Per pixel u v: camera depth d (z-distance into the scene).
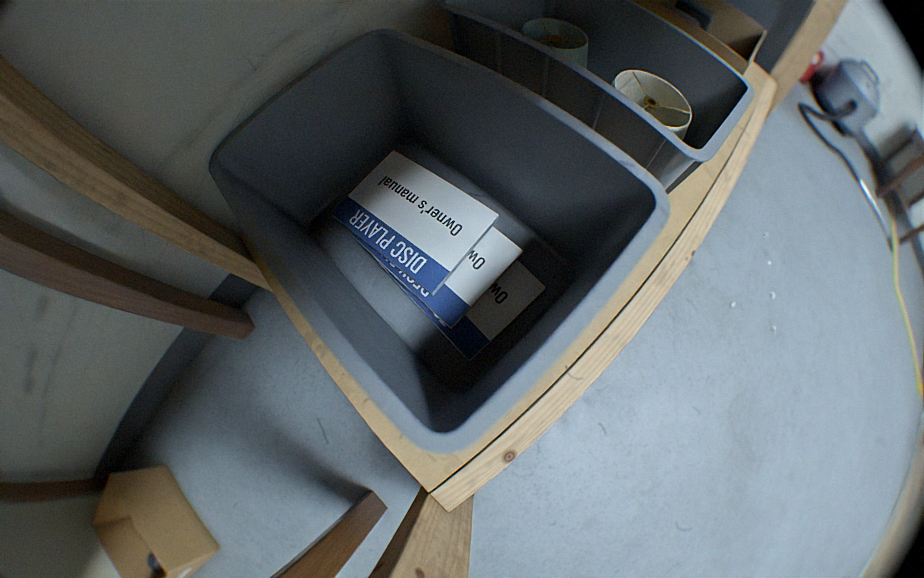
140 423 0.616
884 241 0.428
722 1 0.338
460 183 0.475
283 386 0.618
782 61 0.402
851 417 0.365
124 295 0.328
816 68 0.513
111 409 0.496
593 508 0.487
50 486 0.302
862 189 0.494
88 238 0.278
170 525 0.458
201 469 0.590
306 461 0.574
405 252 0.418
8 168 0.101
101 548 0.388
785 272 0.527
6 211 0.123
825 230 0.521
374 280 0.453
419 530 0.279
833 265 0.493
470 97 0.315
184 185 0.376
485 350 0.411
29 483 0.229
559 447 0.528
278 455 0.582
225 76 0.302
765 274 0.537
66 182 0.158
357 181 0.500
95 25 0.105
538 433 0.380
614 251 0.267
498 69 0.367
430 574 0.220
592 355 0.395
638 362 0.545
